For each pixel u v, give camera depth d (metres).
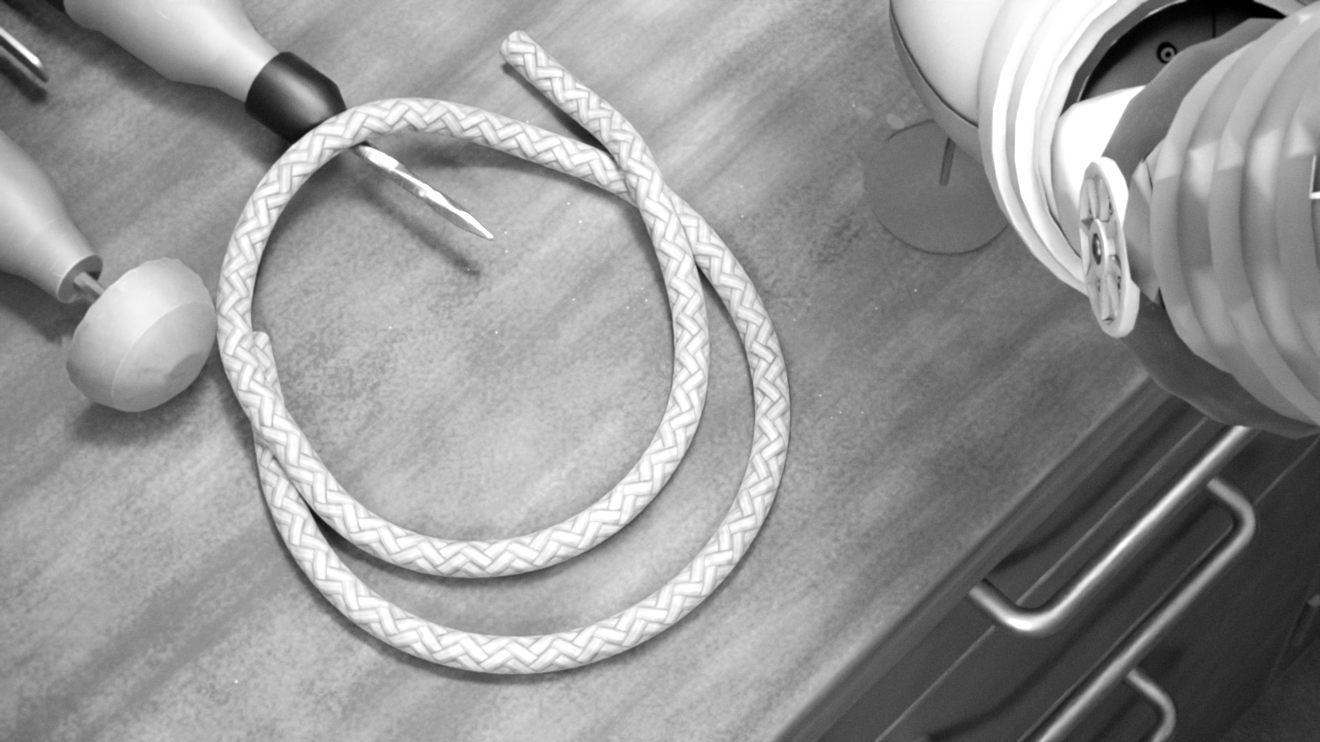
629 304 1.023
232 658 0.962
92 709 0.954
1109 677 1.219
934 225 1.036
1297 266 0.522
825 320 1.023
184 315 0.970
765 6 1.079
